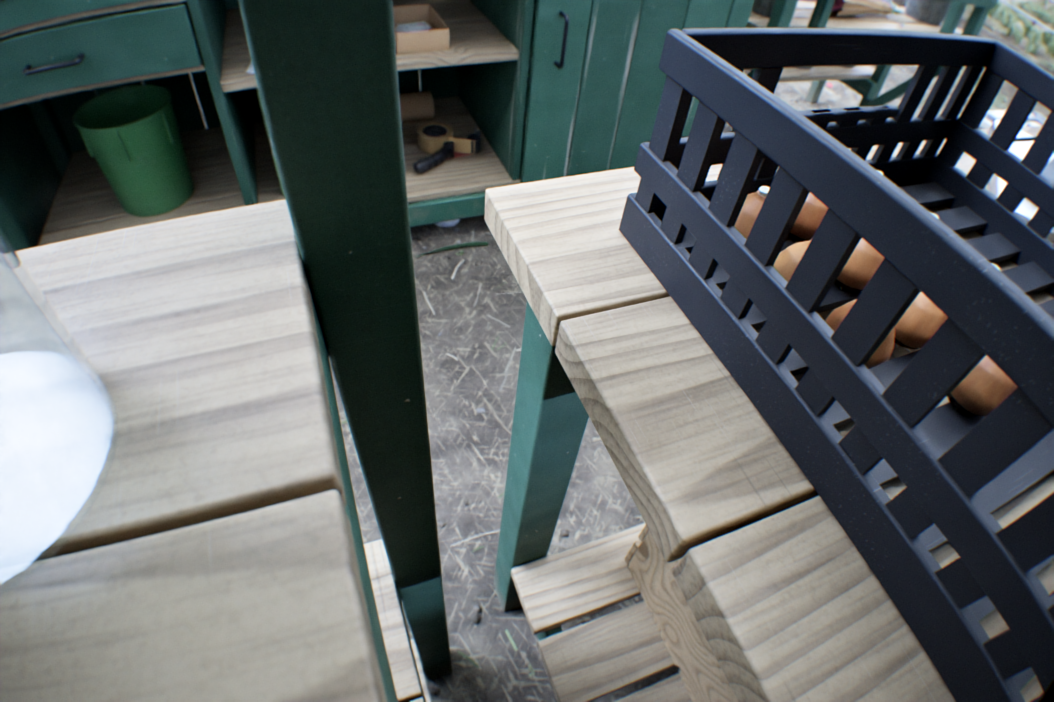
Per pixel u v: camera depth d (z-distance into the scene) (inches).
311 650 4.82
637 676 27.14
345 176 7.66
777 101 8.70
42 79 38.57
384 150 7.58
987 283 6.04
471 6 61.68
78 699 4.28
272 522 5.62
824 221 8.34
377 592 19.12
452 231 66.11
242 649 4.77
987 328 6.14
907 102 14.27
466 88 72.16
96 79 40.28
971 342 6.45
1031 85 13.02
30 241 53.52
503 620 37.37
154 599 4.98
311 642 4.87
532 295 13.58
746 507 9.39
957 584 7.10
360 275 9.01
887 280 7.49
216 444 6.18
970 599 6.90
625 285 13.08
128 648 4.65
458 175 63.00
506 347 54.16
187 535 5.44
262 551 5.40
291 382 6.83
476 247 64.20
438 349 53.52
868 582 8.52
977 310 6.23
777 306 9.62
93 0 36.32
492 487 44.09
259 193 58.77
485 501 43.26
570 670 27.24
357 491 43.22
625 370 11.32
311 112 6.86
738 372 11.04
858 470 8.63
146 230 8.69
